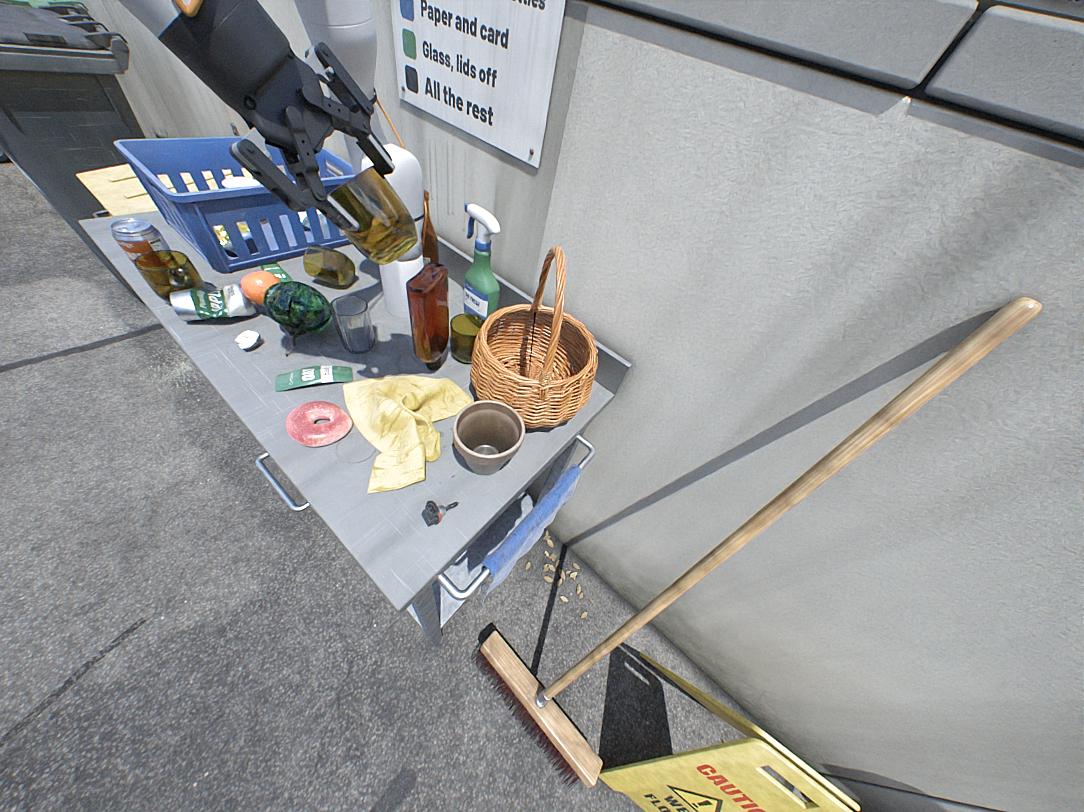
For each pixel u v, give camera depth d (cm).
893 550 59.2
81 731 86.7
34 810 78.3
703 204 51.0
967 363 39.0
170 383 152.6
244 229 82.7
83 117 129.6
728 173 47.4
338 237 91.8
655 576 110.8
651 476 88.1
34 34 112.8
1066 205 32.7
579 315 76.3
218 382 59.8
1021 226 34.8
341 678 102.7
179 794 83.7
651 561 107.9
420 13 63.3
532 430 67.0
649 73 47.2
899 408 42.9
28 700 88.1
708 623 105.5
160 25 23.3
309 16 42.6
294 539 123.5
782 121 41.6
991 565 51.3
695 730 111.9
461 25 59.7
